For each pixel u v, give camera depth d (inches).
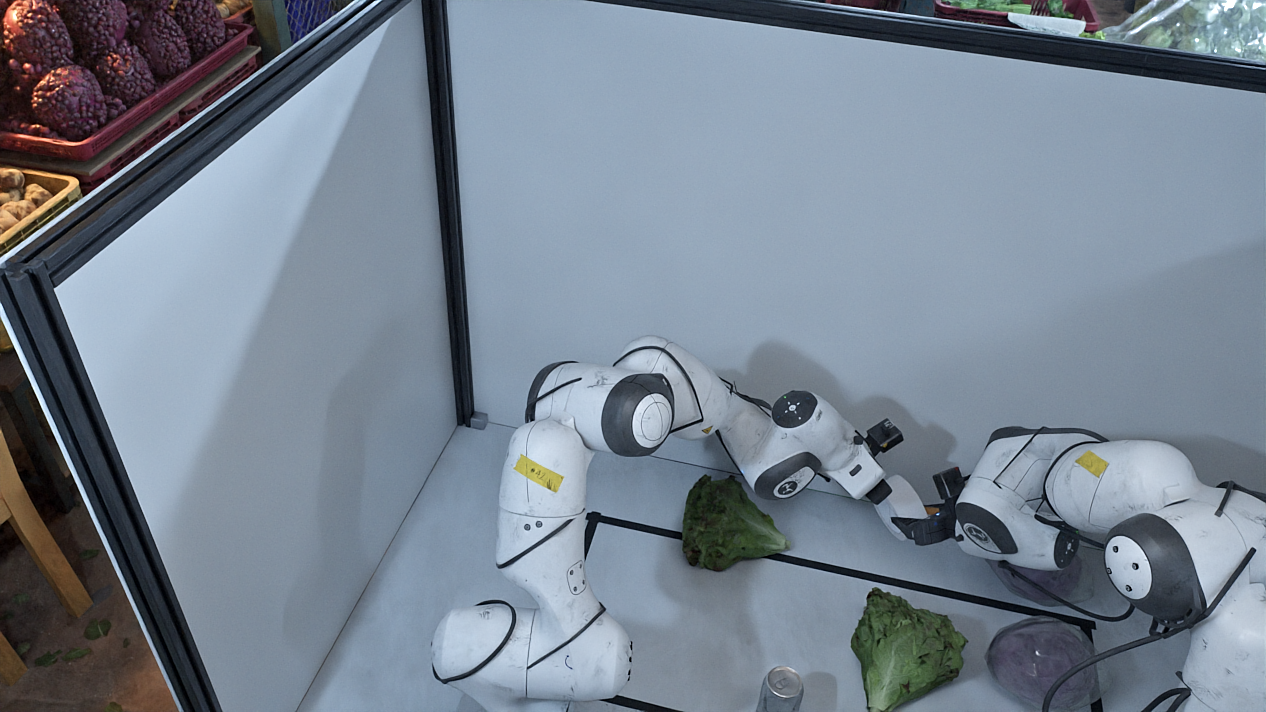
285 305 49.98
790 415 57.49
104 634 97.99
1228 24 127.33
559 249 69.08
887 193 60.45
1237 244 57.14
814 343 68.79
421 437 73.43
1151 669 66.20
